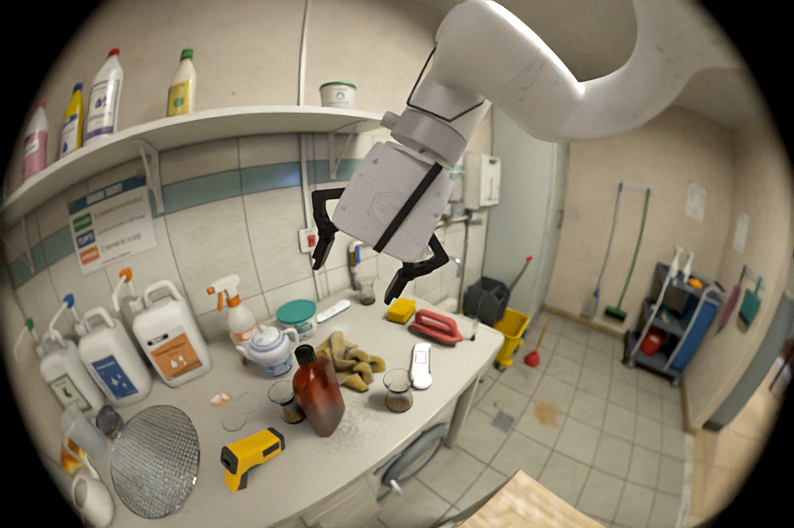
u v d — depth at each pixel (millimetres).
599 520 358
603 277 1688
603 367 1361
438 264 261
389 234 223
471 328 699
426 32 759
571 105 112
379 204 215
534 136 159
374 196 212
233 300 496
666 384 927
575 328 1898
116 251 302
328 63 570
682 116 575
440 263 260
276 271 709
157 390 354
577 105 111
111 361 233
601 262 1675
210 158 451
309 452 331
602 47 553
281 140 582
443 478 857
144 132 193
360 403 454
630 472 513
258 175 573
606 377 1259
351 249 874
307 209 714
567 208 1803
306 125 537
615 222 1438
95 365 188
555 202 1389
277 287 727
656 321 1026
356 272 929
